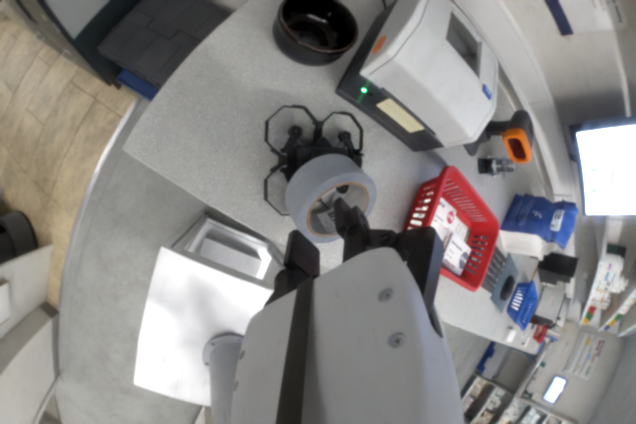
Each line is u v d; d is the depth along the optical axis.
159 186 0.987
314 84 0.333
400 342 0.062
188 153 0.272
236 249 0.960
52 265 0.688
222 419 0.222
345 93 0.334
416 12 0.199
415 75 0.238
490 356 2.489
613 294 0.670
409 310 0.069
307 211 0.264
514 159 0.370
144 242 0.970
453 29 0.303
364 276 0.091
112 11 0.396
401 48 0.219
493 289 0.617
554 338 1.148
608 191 0.315
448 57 0.228
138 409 0.900
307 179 0.259
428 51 0.223
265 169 0.317
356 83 0.295
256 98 0.301
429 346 0.061
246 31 0.279
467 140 0.302
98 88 0.749
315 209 0.352
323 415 0.053
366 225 0.157
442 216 0.437
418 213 0.400
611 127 0.200
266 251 1.097
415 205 0.420
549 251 0.477
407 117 0.321
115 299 0.895
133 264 0.945
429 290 0.088
